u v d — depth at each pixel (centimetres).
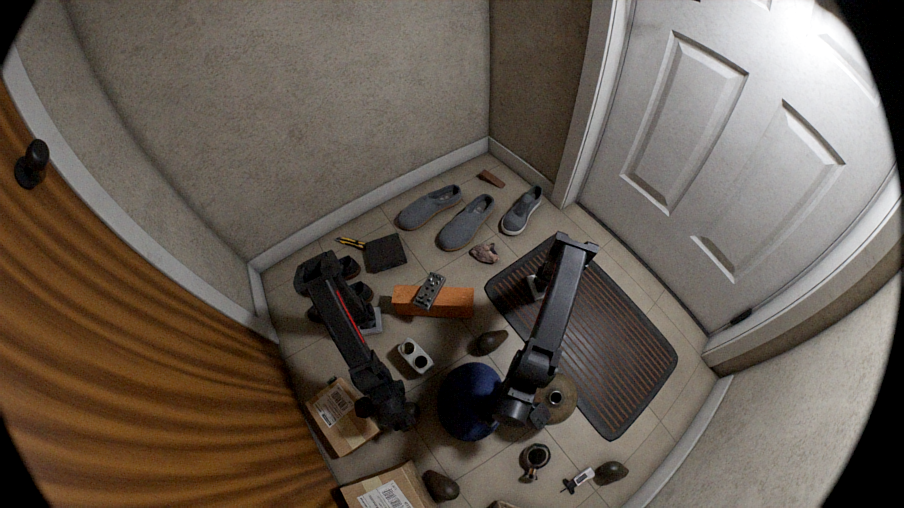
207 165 65.7
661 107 56.9
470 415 57.7
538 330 42.4
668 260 78.7
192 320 47.3
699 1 25.8
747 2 16.8
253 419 48.2
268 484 36.5
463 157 128.7
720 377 58.1
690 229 65.5
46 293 10.8
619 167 82.5
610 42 52.2
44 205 12.3
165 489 15.4
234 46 48.7
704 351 64.5
